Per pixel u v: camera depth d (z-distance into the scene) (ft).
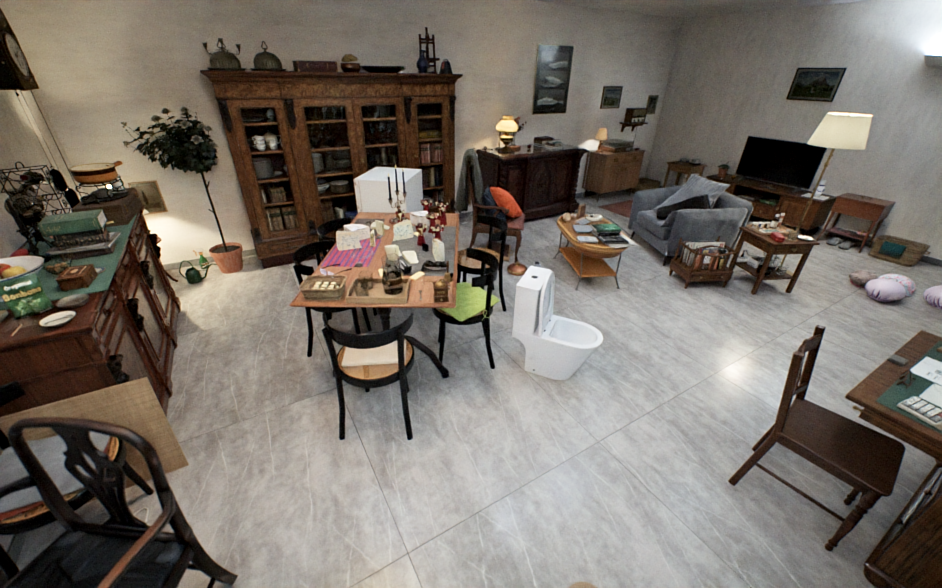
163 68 11.259
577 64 18.392
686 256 13.150
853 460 5.465
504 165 16.235
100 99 10.877
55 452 5.193
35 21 9.724
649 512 6.282
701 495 6.550
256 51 12.165
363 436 7.492
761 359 9.723
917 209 14.916
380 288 7.488
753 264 13.081
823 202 16.157
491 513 6.227
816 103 16.708
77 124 10.856
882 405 5.040
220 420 7.776
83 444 3.847
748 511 6.322
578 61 18.350
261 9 11.803
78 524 4.519
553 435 7.585
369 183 11.749
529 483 6.691
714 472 6.934
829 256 15.391
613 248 11.670
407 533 5.937
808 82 16.736
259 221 12.913
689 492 6.594
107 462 3.940
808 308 11.903
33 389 5.360
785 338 10.519
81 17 10.074
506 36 16.055
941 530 4.661
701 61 20.188
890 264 14.820
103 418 5.933
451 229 10.397
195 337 10.141
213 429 7.580
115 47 10.603
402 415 7.963
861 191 16.142
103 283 6.304
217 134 12.552
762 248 12.203
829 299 12.407
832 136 11.501
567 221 13.720
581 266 12.415
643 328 10.826
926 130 14.269
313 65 11.882
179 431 7.526
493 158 16.364
